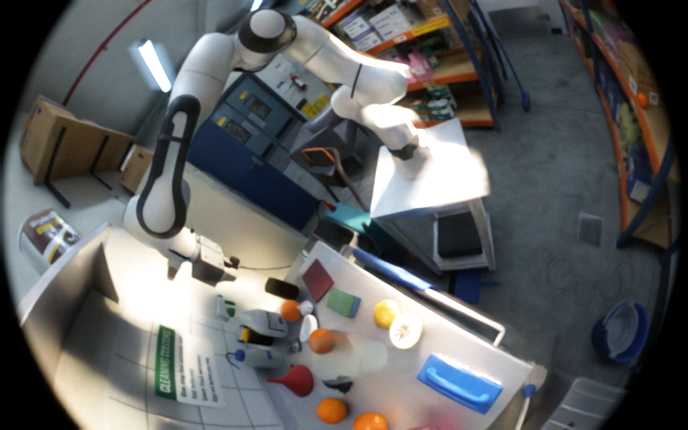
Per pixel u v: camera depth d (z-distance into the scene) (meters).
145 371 0.254
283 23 0.277
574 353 0.386
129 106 1.724
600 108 0.617
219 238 1.393
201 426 0.224
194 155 1.783
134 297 0.448
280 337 0.638
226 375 0.466
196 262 0.381
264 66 0.398
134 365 0.239
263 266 1.644
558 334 0.530
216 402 0.332
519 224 1.012
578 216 0.703
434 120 1.858
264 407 0.420
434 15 0.948
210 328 0.641
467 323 0.959
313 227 2.575
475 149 1.522
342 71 0.430
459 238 1.052
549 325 0.600
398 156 0.653
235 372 0.505
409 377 0.341
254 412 0.378
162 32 1.250
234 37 0.311
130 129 2.155
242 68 0.392
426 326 0.390
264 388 0.493
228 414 0.318
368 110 0.528
